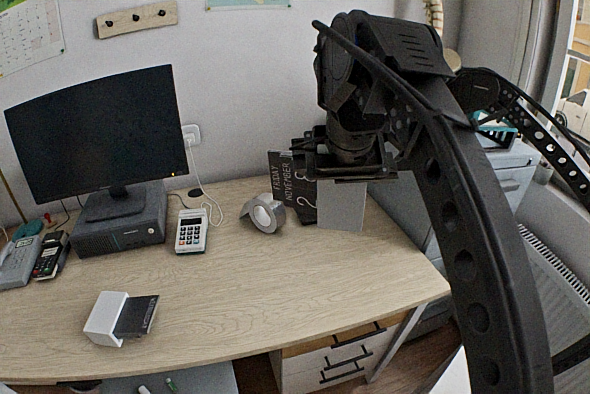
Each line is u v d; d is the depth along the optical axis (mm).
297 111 1050
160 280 712
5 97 659
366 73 168
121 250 792
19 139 584
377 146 329
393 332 842
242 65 886
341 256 777
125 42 723
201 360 540
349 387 1141
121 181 754
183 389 729
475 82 312
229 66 877
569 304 628
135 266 752
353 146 274
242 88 940
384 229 868
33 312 599
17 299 627
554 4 507
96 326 525
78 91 581
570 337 611
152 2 668
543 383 82
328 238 839
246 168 1152
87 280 704
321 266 749
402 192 836
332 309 639
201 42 799
